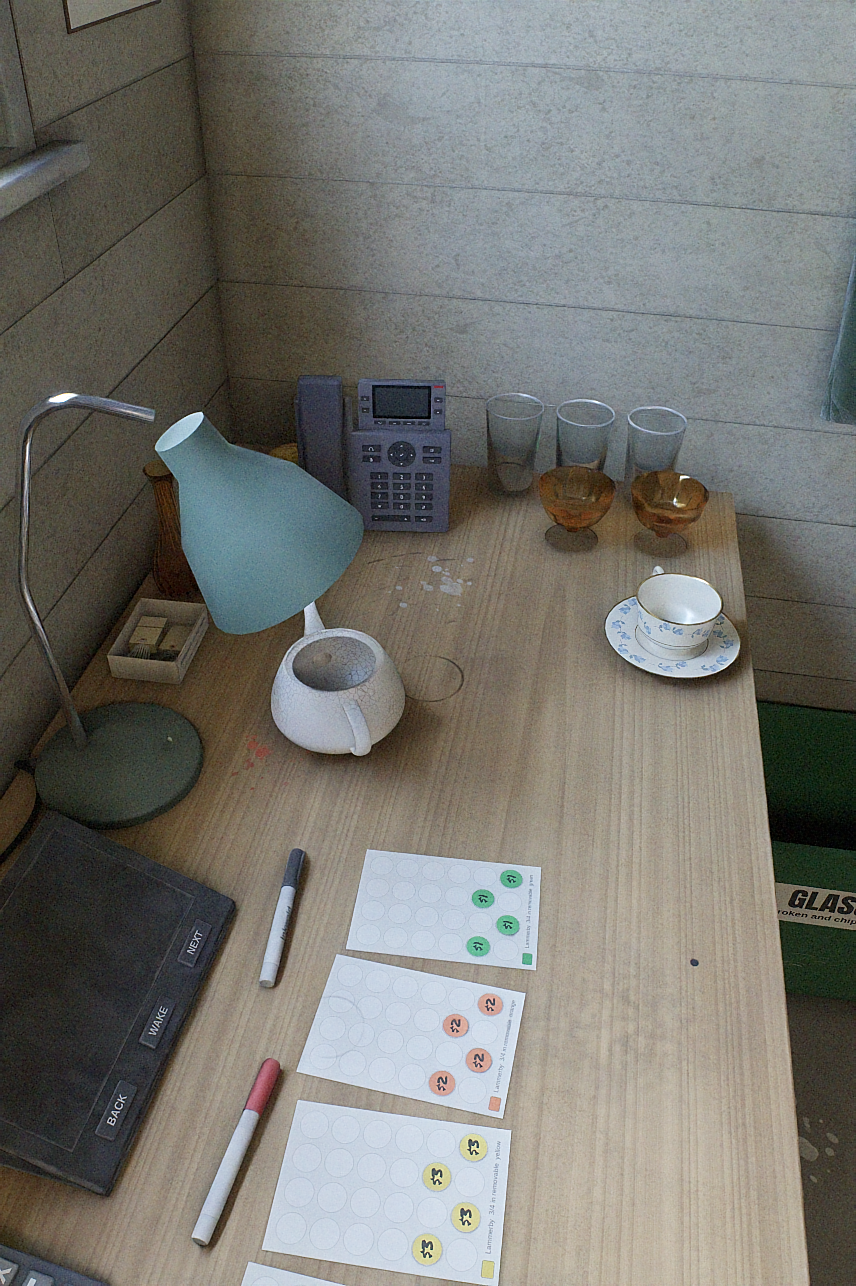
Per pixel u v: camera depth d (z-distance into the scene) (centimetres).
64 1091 68.1
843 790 166.1
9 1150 64.4
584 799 94.0
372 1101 71.5
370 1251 63.6
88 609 110.5
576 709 103.4
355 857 88.5
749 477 140.6
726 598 118.3
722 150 115.4
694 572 122.3
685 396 134.9
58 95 90.8
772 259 122.0
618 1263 63.2
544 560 123.8
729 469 140.3
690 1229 64.8
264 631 112.5
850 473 137.4
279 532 75.0
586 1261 63.3
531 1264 63.1
